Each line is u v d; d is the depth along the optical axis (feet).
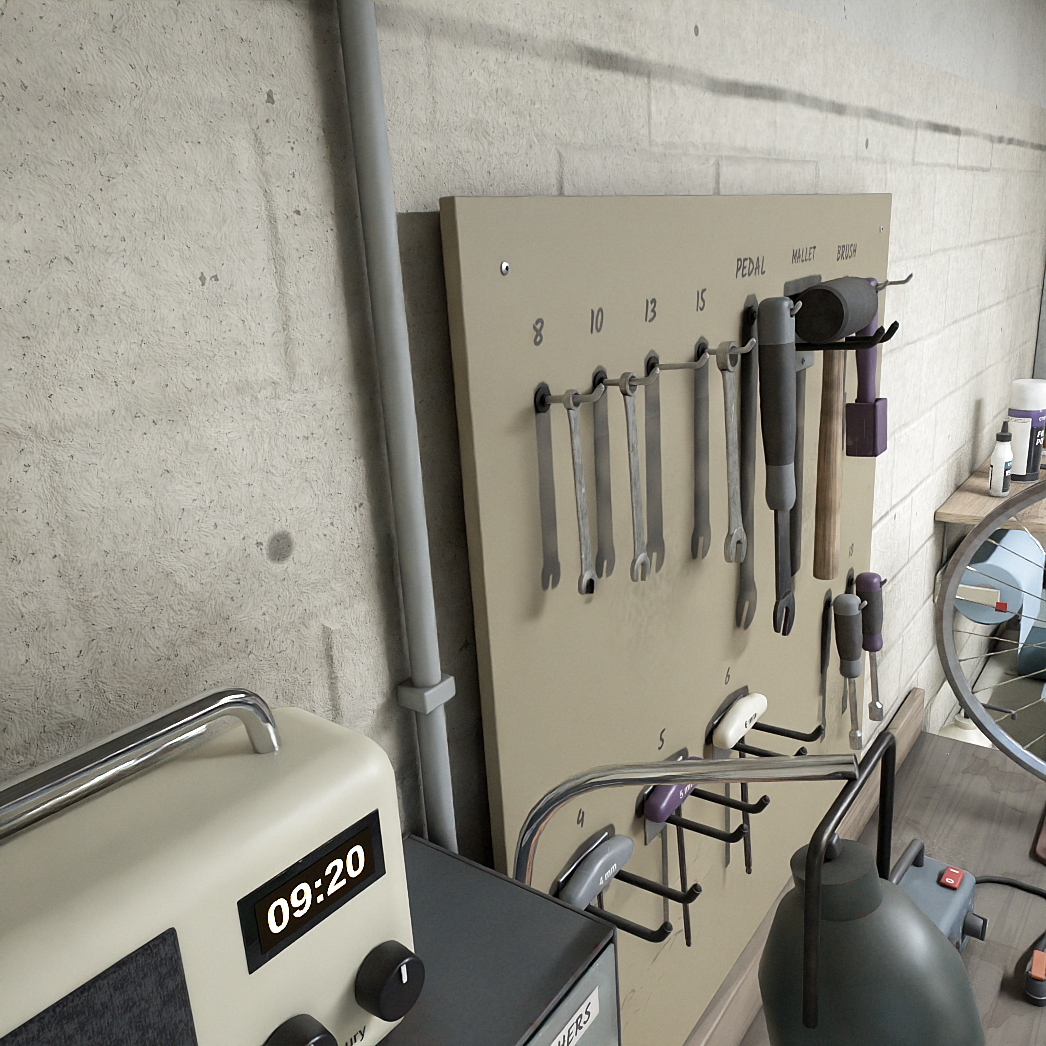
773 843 3.522
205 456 1.401
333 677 1.677
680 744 2.714
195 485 1.394
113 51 1.218
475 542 1.827
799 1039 1.575
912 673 5.565
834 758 1.564
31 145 1.151
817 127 3.217
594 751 2.297
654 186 2.378
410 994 1.266
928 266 4.643
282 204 1.457
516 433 1.863
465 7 1.735
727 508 2.773
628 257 2.126
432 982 1.505
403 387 1.624
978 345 5.859
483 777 2.099
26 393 1.181
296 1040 1.136
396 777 1.854
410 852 1.826
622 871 2.351
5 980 0.905
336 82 1.514
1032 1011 3.644
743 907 3.335
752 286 2.708
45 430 1.206
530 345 1.863
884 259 3.705
